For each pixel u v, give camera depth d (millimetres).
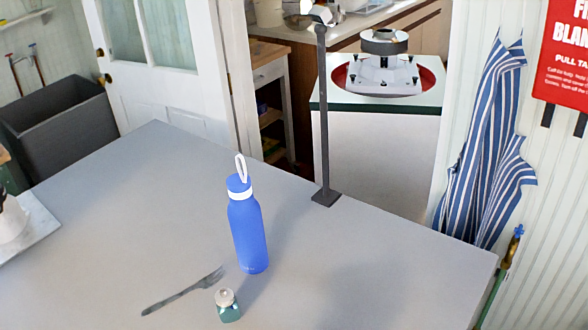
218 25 1395
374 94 1739
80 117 1898
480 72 907
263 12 2407
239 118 1640
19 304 812
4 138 2072
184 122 1746
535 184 907
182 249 954
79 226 1043
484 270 822
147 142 1403
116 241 988
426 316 745
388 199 1880
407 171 1770
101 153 1366
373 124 1673
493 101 819
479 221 1077
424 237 927
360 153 1766
